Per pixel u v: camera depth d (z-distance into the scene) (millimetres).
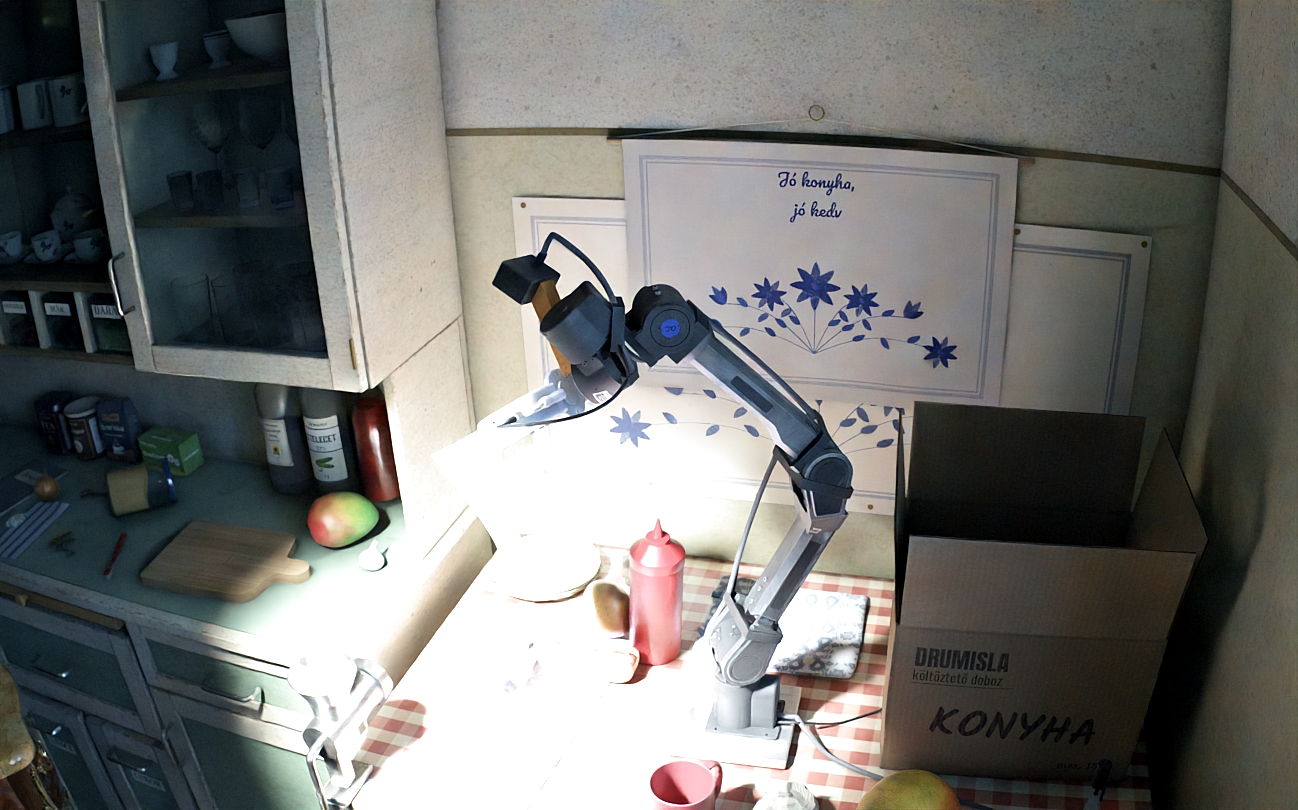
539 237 1664
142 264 1576
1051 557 1115
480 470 1319
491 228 1685
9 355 2140
